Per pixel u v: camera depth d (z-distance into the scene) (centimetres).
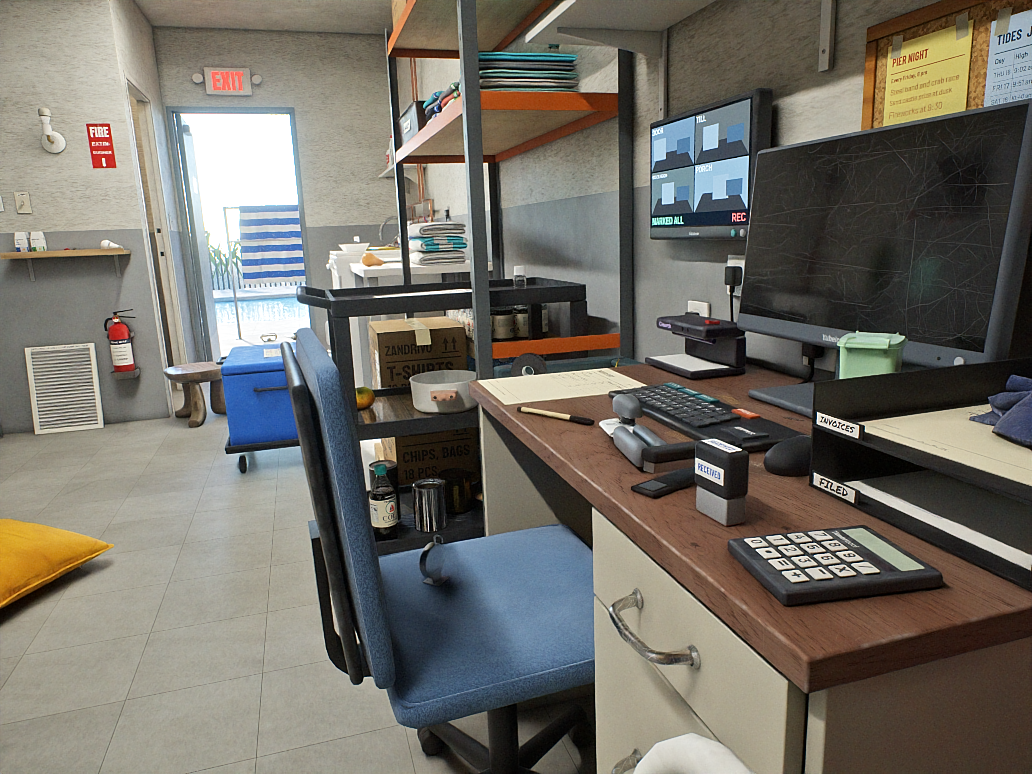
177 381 411.8
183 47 524.8
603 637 84.6
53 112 390.8
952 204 89.3
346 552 86.8
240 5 479.2
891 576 55.3
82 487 316.3
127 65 419.2
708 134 143.8
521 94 177.4
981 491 73.8
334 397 81.1
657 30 165.4
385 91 571.0
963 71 93.8
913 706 52.0
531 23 254.0
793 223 117.8
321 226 576.5
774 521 69.6
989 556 60.0
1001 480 58.4
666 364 142.4
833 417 73.7
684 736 33.9
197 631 194.9
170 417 438.4
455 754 145.0
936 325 91.5
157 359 429.8
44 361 411.0
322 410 81.6
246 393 317.3
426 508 205.6
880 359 85.4
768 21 132.4
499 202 311.9
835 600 54.8
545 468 147.6
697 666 62.6
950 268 89.6
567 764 141.0
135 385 429.0
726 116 137.4
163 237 496.4
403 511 223.8
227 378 313.8
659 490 77.4
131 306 420.2
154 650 186.6
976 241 86.2
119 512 284.7
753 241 128.1
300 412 81.6
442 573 122.0
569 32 160.3
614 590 79.9
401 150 279.1
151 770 143.9
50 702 166.8
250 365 315.7
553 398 123.7
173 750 149.4
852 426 71.1
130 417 431.6
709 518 71.0
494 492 145.3
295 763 144.2
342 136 568.1
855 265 104.7
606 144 204.4
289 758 145.7
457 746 134.1
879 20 108.2
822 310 111.3
